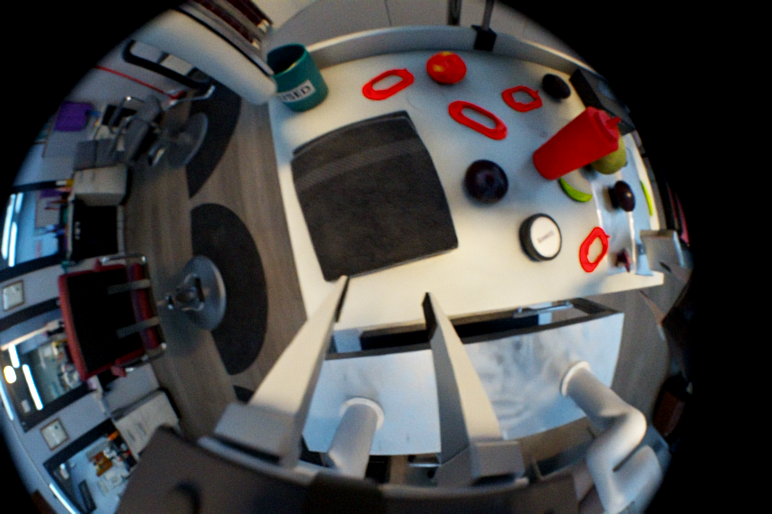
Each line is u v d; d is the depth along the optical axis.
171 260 1.494
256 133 1.021
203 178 1.198
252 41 0.081
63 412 0.789
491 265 0.260
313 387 0.076
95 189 1.013
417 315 0.310
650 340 0.481
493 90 0.159
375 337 0.917
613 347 0.309
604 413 0.213
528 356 0.422
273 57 0.154
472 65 0.147
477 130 0.201
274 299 1.291
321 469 0.362
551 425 0.433
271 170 1.075
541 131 0.158
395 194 0.240
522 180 0.206
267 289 1.287
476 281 0.273
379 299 0.320
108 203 1.361
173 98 0.938
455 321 0.850
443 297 0.293
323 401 0.618
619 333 0.292
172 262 1.495
